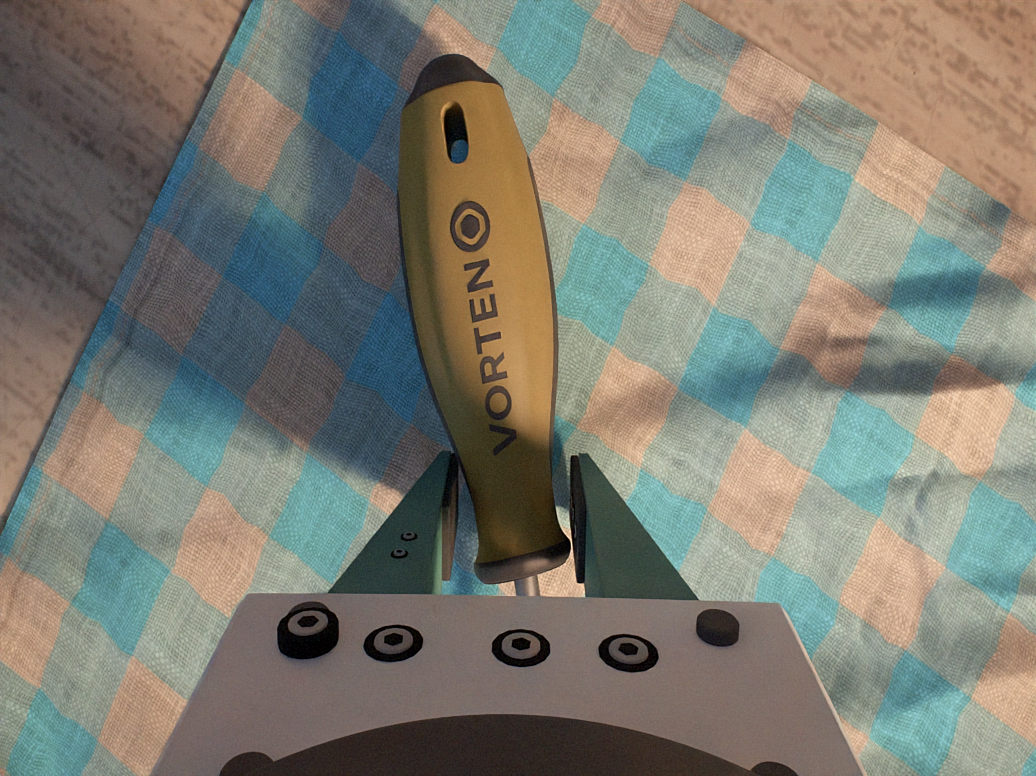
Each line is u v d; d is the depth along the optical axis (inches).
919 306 10.03
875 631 9.90
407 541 7.72
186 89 10.27
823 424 10.00
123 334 10.14
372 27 10.21
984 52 10.16
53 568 10.07
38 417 10.18
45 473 10.11
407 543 7.69
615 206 10.11
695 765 2.58
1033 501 9.94
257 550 10.04
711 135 10.12
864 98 10.16
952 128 10.14
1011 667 9.89
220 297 10.13
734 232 10.08
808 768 4.27
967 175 10.12
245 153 10.18
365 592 6.92
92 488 10.09
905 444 9.98
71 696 10.02
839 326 10.03
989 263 10.02
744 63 10.14
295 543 10.03
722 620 5.23
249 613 5.39
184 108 10.27
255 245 10.15
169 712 10.00
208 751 4.32
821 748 4.40
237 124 10.19
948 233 10.05
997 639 9.90
